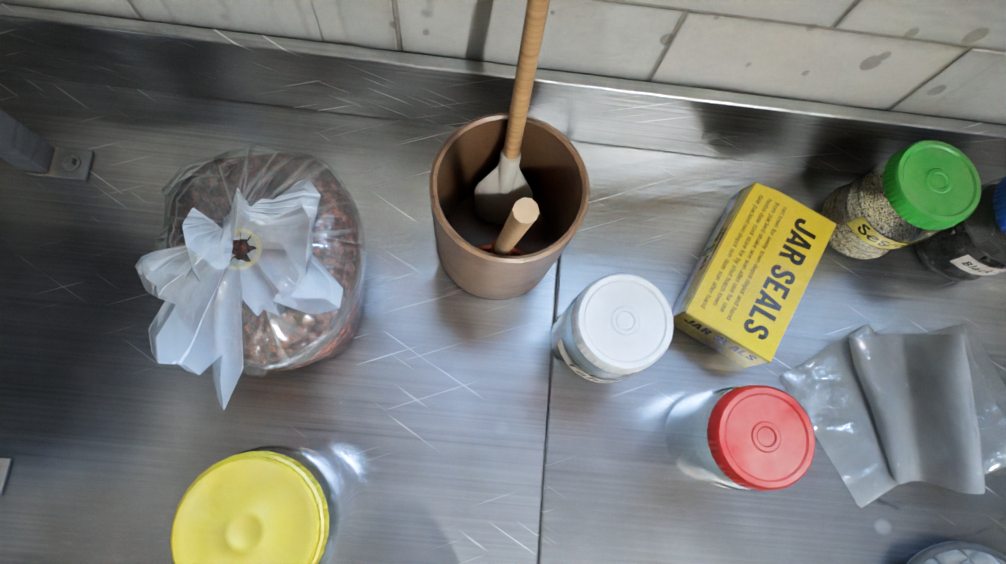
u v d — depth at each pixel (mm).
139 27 471
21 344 498
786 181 579
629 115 521
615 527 497
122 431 488
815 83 478
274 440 495
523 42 353
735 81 485
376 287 529
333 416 502
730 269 508
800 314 550
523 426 511
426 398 510
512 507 495
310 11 449
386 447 499
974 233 509
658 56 464
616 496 503
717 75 480
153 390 497
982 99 479
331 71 497
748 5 403
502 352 524
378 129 563
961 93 474
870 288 560
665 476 509
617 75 492
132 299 512
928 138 514
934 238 547
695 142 556
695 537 500
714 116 511
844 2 393
